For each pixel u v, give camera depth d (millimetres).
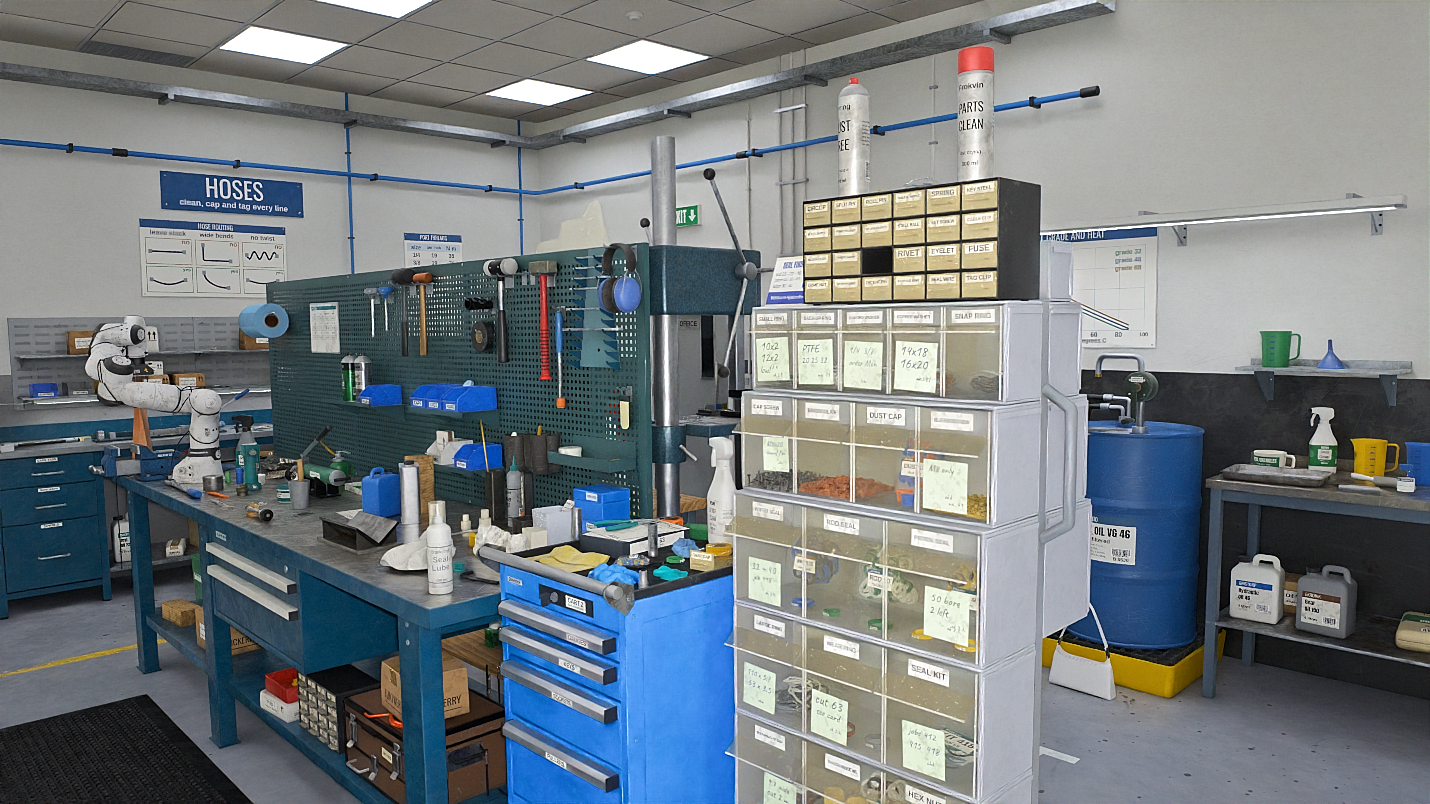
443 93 6805
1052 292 1745
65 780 3197
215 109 6156
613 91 6824
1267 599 3754
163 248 5985
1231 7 4107
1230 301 4198
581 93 6847
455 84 6554
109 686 4077
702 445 6717
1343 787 3072
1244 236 4138
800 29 5414
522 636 2166
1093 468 4045
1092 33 4553
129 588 5636
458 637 3936
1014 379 1663
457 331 3385
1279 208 3606
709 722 2108
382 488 3161
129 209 5845
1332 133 3870
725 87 6015
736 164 6296
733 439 6471
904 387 1788
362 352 3956
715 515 2371
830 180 5748
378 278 3805
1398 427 3776
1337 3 3822
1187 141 4279
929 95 5219
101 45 5479
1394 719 3585
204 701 3912
